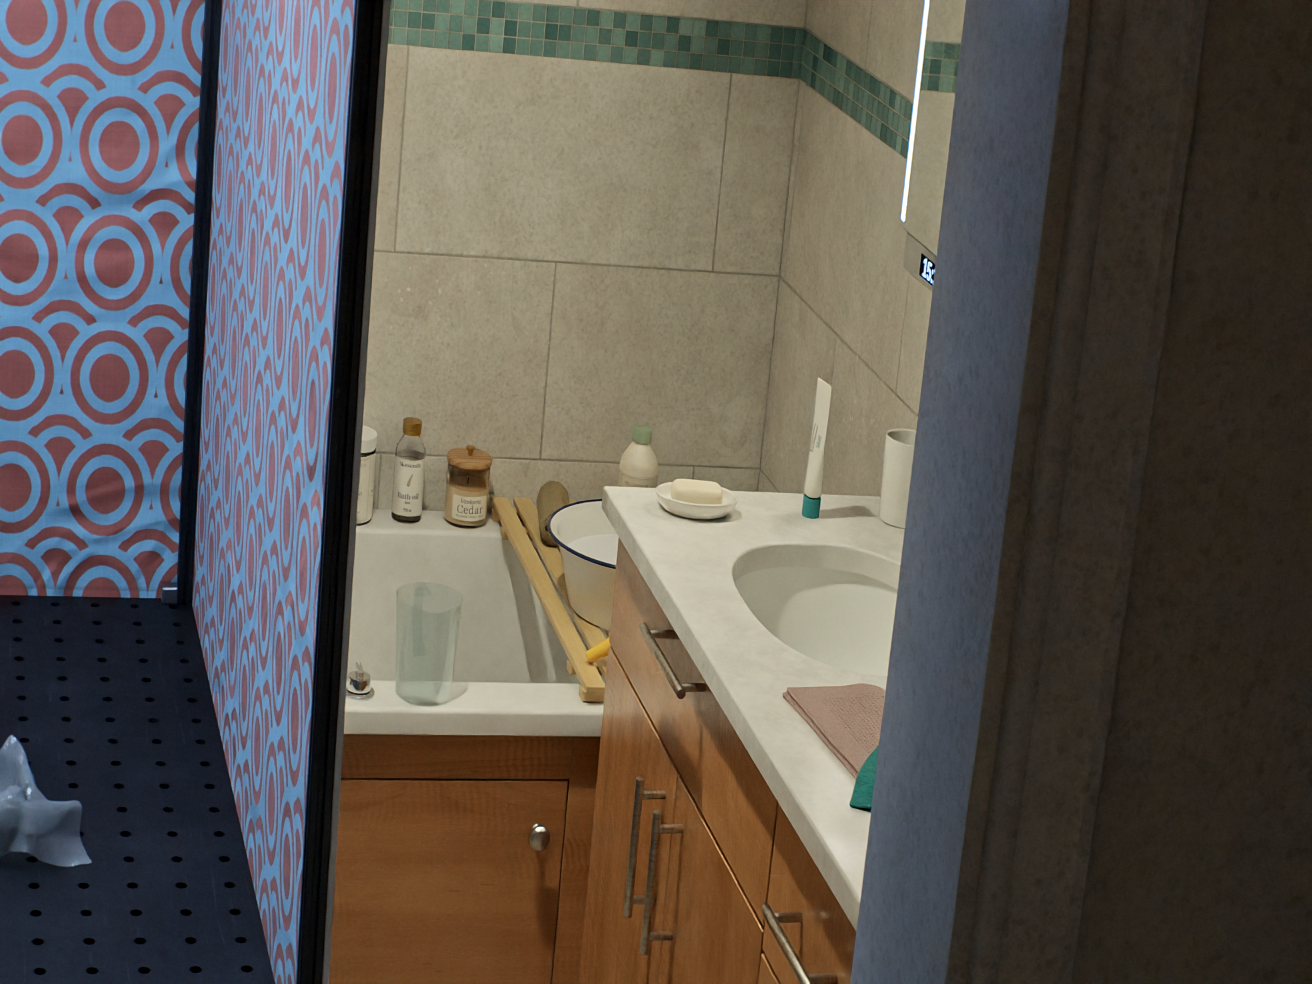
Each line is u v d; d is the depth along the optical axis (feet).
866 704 10.080
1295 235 4.142
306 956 6.988
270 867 8.071
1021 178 4.095
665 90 14.796
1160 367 4.138
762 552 11.674
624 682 11.984
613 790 12.137
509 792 12.828
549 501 14.523
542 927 13.076
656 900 11.377
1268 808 4.422
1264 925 4.486
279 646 7.950
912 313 13.169
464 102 14.494
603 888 12.280
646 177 14.902
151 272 10.181
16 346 10.105
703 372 15.315
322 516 6.738
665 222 15.005
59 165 9.968
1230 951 4.480
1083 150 3.969
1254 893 4.462
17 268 10.026
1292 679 4.366
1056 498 4.105
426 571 14.778
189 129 10.075
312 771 6.852
